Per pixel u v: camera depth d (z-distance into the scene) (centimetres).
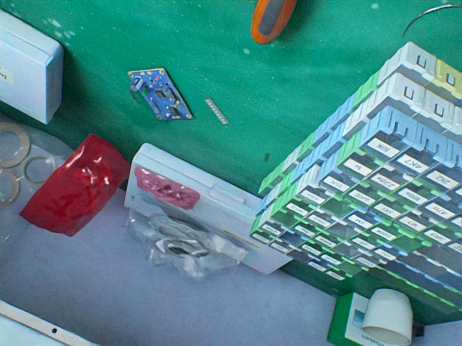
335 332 67.0
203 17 34.6
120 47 41.2
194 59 38.8
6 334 25.1
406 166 31.4
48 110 49.7
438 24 28.0
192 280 66.1
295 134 42.1
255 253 60.9
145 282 63.7
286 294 70.1
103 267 62.7
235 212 52.9
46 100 47.4
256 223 48.5
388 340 62.7
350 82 34.5
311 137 40.6
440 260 43.4
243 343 64.5
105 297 61.0
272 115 41.1
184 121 47.2
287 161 44.3
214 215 55.7
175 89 42.8
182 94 43.5
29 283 58.6
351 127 32.8
